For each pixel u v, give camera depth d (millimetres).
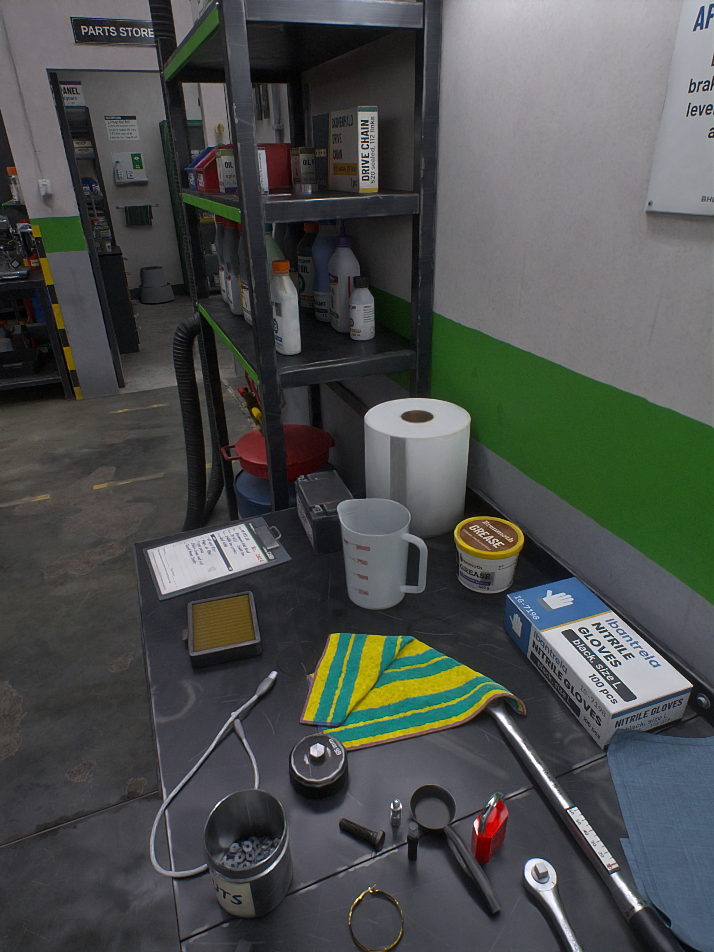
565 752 732
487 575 977
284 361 1246
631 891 568
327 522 1082
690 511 742
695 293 676
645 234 723
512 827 652
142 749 1763
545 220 880
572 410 907
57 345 4225
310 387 2106
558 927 556
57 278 4019
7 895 1419
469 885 602
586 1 736
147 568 1087
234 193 1326
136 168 6999
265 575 1059
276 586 1031
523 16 840
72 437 3802
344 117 1194
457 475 1114
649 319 742
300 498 1161
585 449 898
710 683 757
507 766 717
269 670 862
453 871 614
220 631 910
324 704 797
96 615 2293
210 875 617
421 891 598
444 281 1182
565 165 822
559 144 824
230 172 1352
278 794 693
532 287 937
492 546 970
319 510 1079
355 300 1328
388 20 985
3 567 2584
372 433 1092
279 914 583
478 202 1025
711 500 711
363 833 640
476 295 1087
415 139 1105
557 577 1001
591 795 682
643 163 706
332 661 864
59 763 1729
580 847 631
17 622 2269
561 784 695
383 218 1380
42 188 3742
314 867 621
